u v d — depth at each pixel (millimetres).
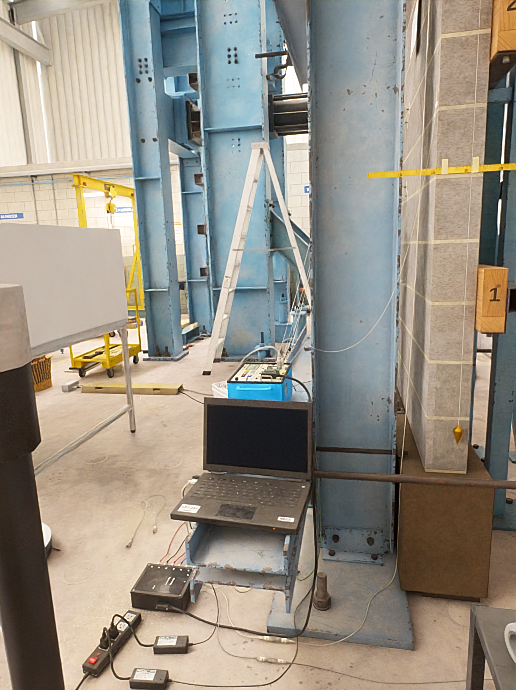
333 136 1639
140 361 5590
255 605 1715
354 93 1599
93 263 2837
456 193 1469
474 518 1609
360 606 1653
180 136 5667
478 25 1368
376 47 1559
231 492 1320
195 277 7025
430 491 1619
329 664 1463
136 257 8672
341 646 1527
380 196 1650
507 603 1681
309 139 1582
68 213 9608
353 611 1632
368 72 1578
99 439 3297
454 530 1631
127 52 5048
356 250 1702
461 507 1609
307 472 1363
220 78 4971
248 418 1407
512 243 1937
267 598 1747
